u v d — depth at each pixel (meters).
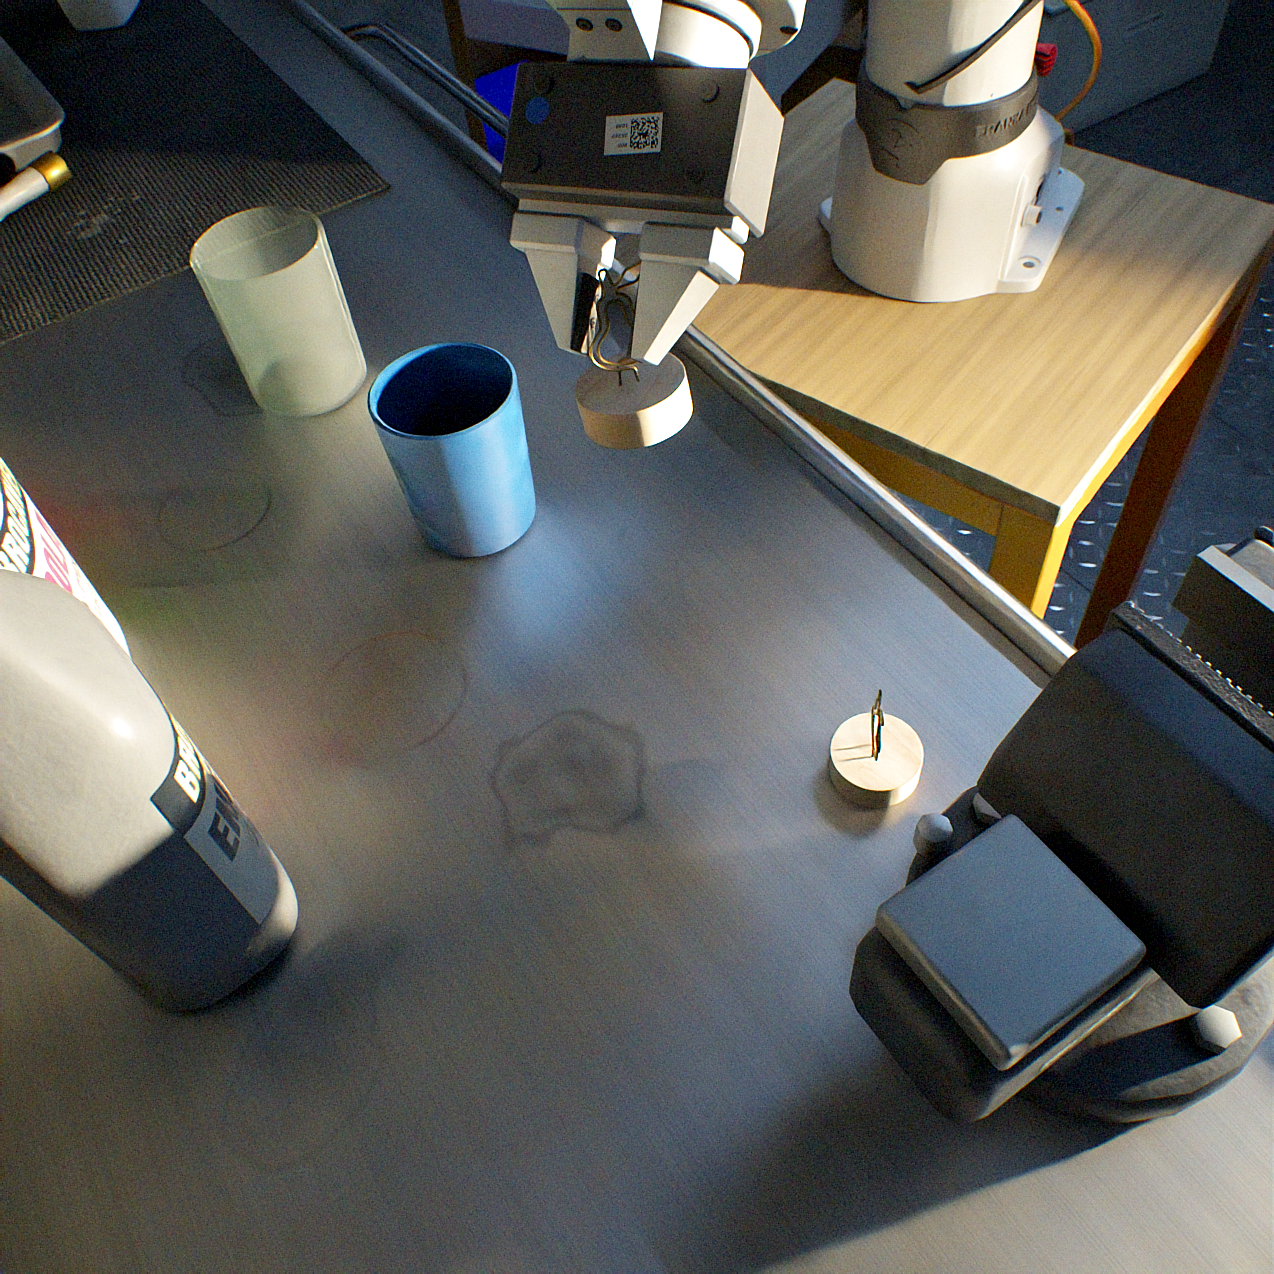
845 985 0.441
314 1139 0.420
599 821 0.494
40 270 0.804
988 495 0.717
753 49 0.357
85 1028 0.454
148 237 0.819
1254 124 2.408
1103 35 2.272
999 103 0.714
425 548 0.605
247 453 0.665
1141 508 1.091
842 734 0.494
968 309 0.806
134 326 0.756
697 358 0.678
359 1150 0.416
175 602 0.595
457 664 0.554
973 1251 0.380
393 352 0.713
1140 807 0.351
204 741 0.538
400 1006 0.450
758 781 0.500
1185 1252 0.374
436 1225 0.399
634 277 0.719
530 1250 0.391
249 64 0.985
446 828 0.498
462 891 0.479
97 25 1.052
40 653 0.332
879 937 0.366
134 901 0.382
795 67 2.422
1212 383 0.953
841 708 0.521
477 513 0.568
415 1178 0.409
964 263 0.795
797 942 0.453
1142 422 0.773
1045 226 0.846
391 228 0.804
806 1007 0.436
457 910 0.474
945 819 0.433
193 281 0.783
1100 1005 0.353
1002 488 0.701
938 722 0.512
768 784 0.499
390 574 0.595
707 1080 0.422
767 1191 0.397
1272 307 2.024
